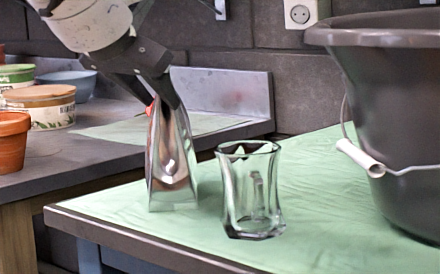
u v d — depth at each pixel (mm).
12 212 1148
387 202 723
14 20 2171
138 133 1423
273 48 1485
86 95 1821
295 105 1462
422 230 689
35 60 2080
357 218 790
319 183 926
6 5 2190
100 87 1879
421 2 1217
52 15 695
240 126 1431
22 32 2151
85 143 1369
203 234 772
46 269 2164
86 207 890
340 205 836
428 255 679
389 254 687
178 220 821
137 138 1378
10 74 1704
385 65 652
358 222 777
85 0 687
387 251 694
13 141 1169
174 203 852
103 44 720
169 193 848
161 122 848
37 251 2300
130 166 1263
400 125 666
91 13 697
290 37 1442
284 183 936
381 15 862
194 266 721
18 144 1178
